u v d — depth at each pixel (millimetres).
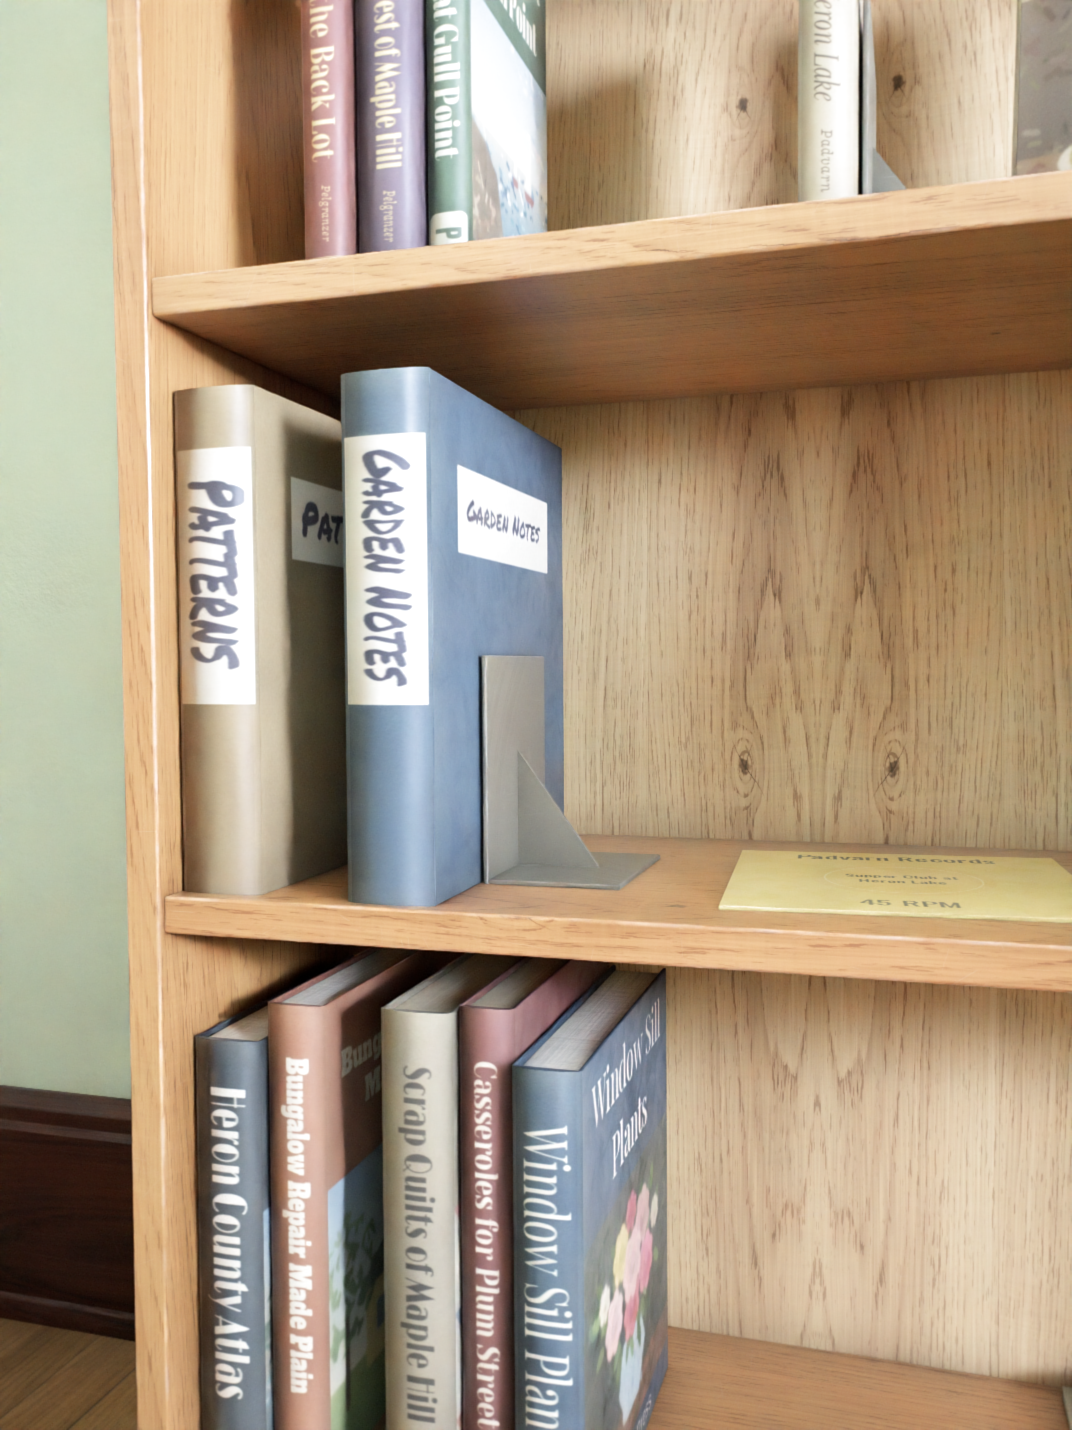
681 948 564
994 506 782
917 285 592
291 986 772
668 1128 861
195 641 647
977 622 787
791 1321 841
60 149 1011
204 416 640
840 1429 748
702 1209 857
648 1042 751
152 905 642
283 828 666
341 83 636
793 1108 835
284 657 666
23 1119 1045
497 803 685
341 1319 673
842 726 815
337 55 635
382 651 610
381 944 609
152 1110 647
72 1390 941
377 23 632
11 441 1037
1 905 1060
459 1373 638
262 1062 661
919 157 786
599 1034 670
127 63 626
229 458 637
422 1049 627
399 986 747
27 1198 1042
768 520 824
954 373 772
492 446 690
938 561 793
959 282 588
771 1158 841
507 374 764
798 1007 831
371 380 606
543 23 749
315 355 714
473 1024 624
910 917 575
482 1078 623
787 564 821
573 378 776
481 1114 624
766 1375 805
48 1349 998
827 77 573
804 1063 832
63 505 1025
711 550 836
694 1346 839
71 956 1041
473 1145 626
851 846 799
